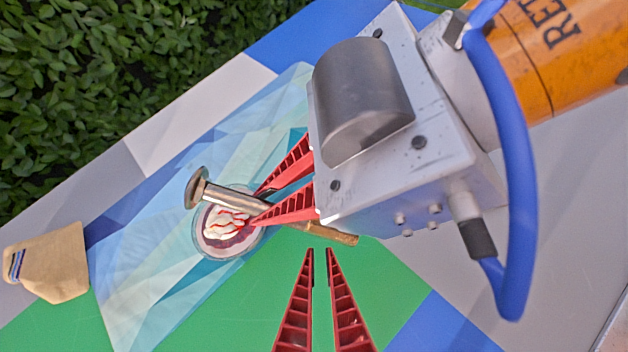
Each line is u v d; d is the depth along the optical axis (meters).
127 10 0.865
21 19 0.726
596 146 0.364
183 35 0.991
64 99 0.841
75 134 0.992
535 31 0.080
